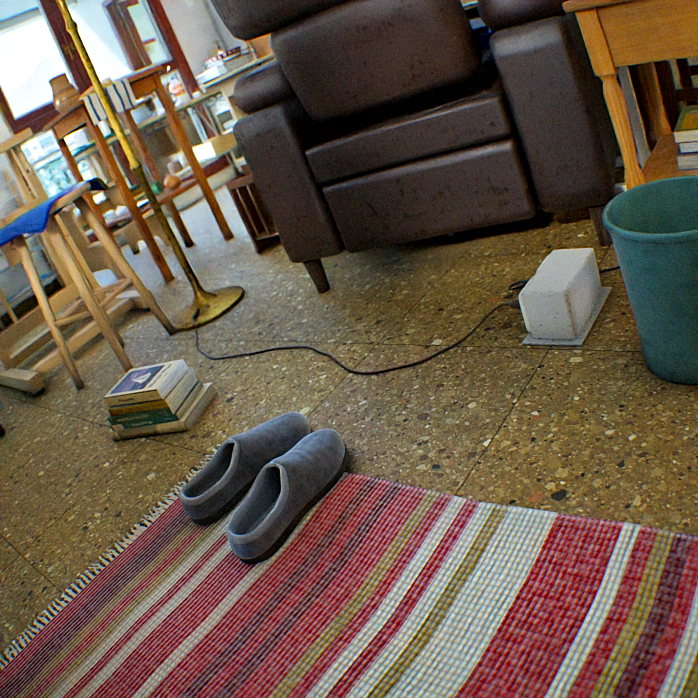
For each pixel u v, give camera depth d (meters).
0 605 1.018
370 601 0.749
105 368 1.935
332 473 0.972
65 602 0.966
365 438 1.070
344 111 1.391
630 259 0.800
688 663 0.498
